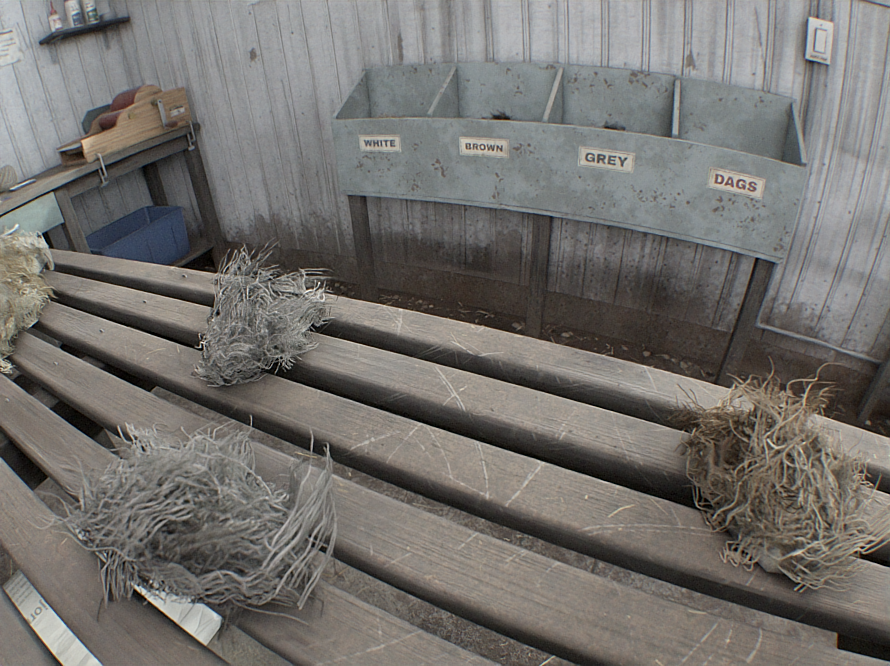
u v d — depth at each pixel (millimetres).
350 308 401
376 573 222
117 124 1732
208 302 472
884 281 932
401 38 1404
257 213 2275
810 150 910
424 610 991
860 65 678
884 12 548
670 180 1028
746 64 894
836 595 149
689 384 277
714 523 195
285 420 303
